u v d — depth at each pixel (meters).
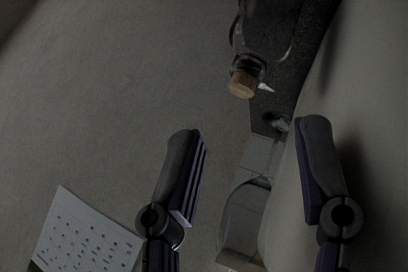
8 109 0.761
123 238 0.481
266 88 0.307
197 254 0.443
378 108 0.071
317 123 0.076
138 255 0.465
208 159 0.511
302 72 0.243
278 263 0.101
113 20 0.772
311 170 0.066
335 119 0.094
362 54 0.087
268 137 0.477
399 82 0.067
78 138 0.613
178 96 0.586
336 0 0.143
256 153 0.484
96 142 0.593
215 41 0.625
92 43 0.751
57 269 0.482
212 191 0.484
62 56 0.774
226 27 0.636
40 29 0.917
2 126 0.736
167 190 0.077
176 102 0.581
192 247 0.450
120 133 0.586
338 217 0.052
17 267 0.512
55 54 0.793
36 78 0.773
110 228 0.495
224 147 0.513
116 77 0.659
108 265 0.464
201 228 0.461
